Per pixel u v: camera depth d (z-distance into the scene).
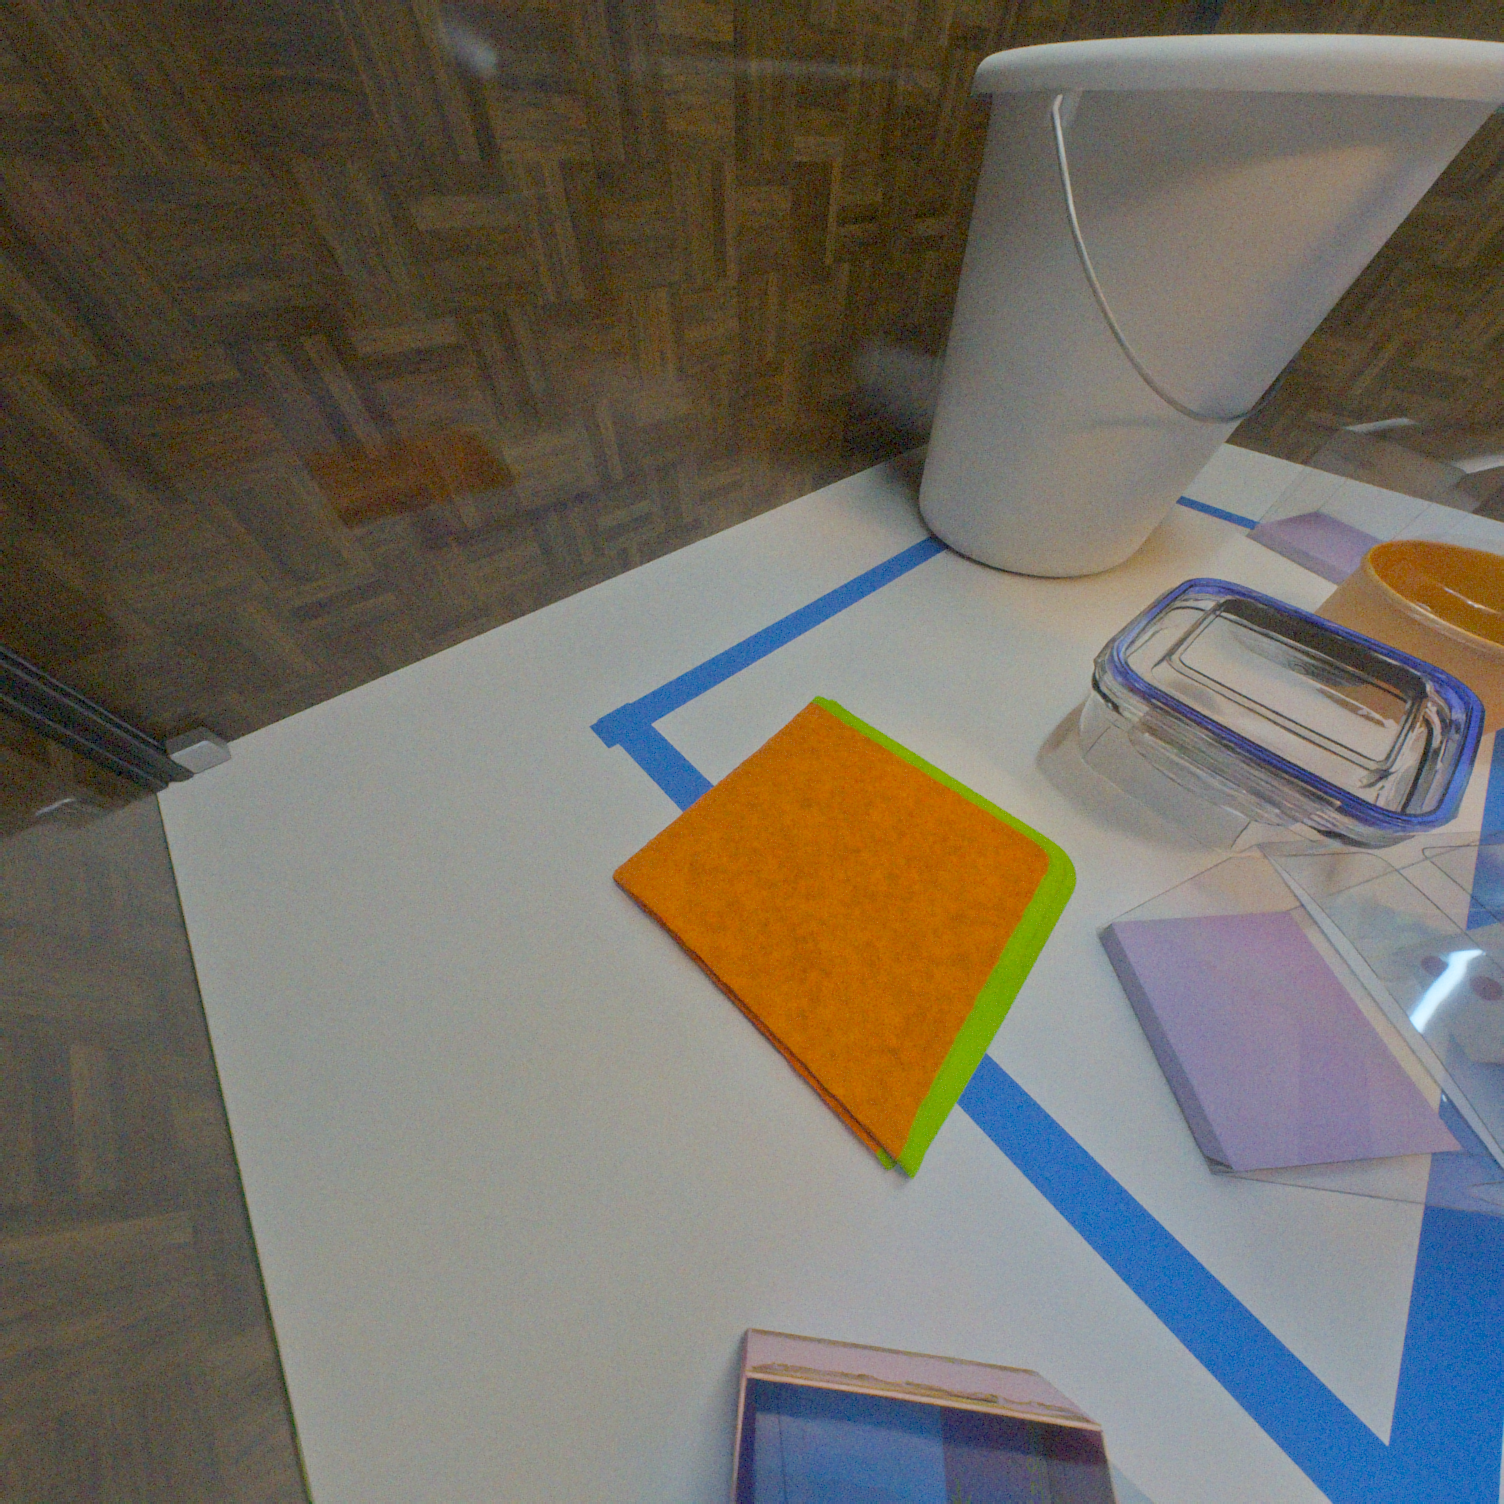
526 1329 0.163
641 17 0.244
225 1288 0.157
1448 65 0.202
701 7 0.256
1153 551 0.483
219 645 0.278
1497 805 0.305
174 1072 0.188
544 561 0.379
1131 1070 0.213
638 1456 0.148
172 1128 0.174
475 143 0.232
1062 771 0.312
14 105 0.161
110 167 0.178
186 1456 0.126
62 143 0.170
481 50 0.217
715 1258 0.174
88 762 0.254
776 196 0.336
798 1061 0.205
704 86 0.276
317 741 0.311
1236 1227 0.183
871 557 0.462
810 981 0.223
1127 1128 0.200
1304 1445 0.152
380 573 0.310
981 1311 0.168
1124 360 0.306
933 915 0.243
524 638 0.377
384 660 0.343
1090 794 0.302
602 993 0.226
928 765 0.301
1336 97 0.217
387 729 0.318
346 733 0.315
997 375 0.353
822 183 0.351
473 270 0.257
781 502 0.518
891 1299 0.169
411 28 0.202
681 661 0.366
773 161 0.322
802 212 0.354
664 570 0.440
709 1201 0.183
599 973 0.231
